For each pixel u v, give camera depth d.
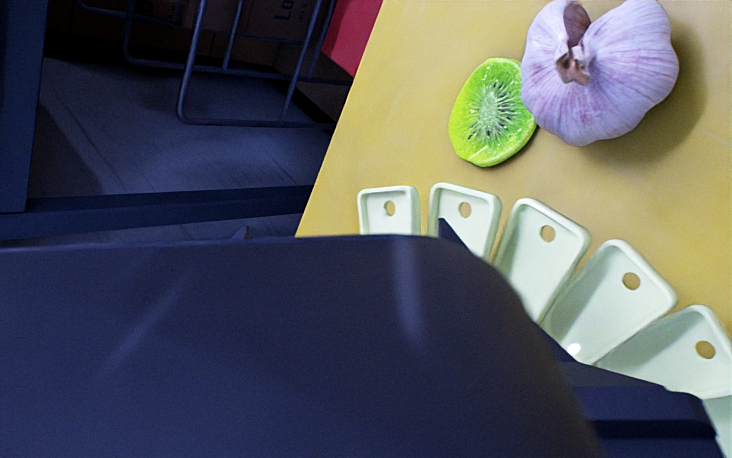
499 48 0.301
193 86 1.293
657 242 0.258
